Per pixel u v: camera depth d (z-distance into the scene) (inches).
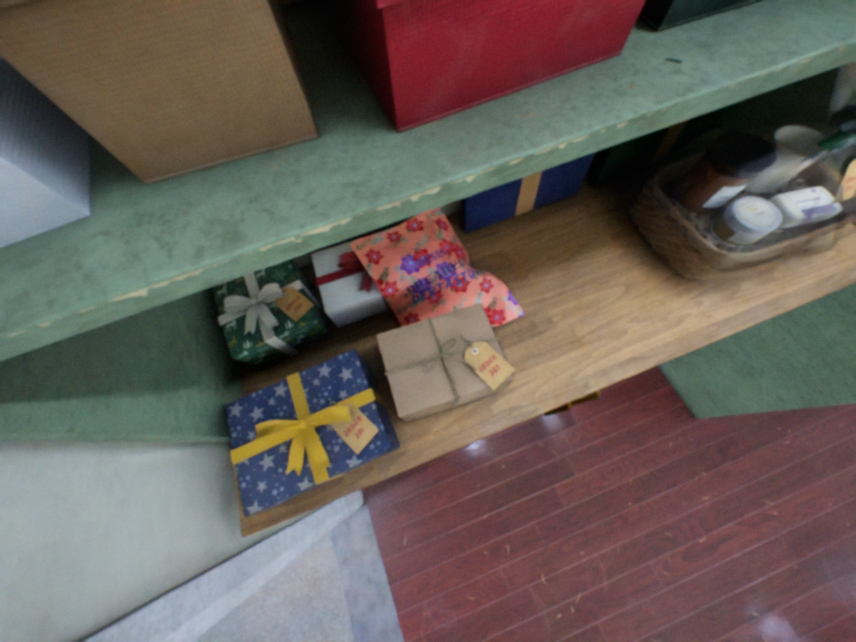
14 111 6.33
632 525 43.58
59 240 6.87
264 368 21.92
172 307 17.61
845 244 22.39
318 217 6.59
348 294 20.63
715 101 7.69
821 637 37.86
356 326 22.67
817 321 30.26
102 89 5.62
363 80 8.36
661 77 7.53
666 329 20.91
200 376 17.74
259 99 6.48
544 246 24.17
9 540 10.12
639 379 51.18
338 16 8.41
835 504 42.84
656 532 43.07
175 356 16.40
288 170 7.21
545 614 40.55
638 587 40.93
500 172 7.13
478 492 46.53
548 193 24.55
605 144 7.61
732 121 26.44
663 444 47.23
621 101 7.30
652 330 20.96
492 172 7.03
